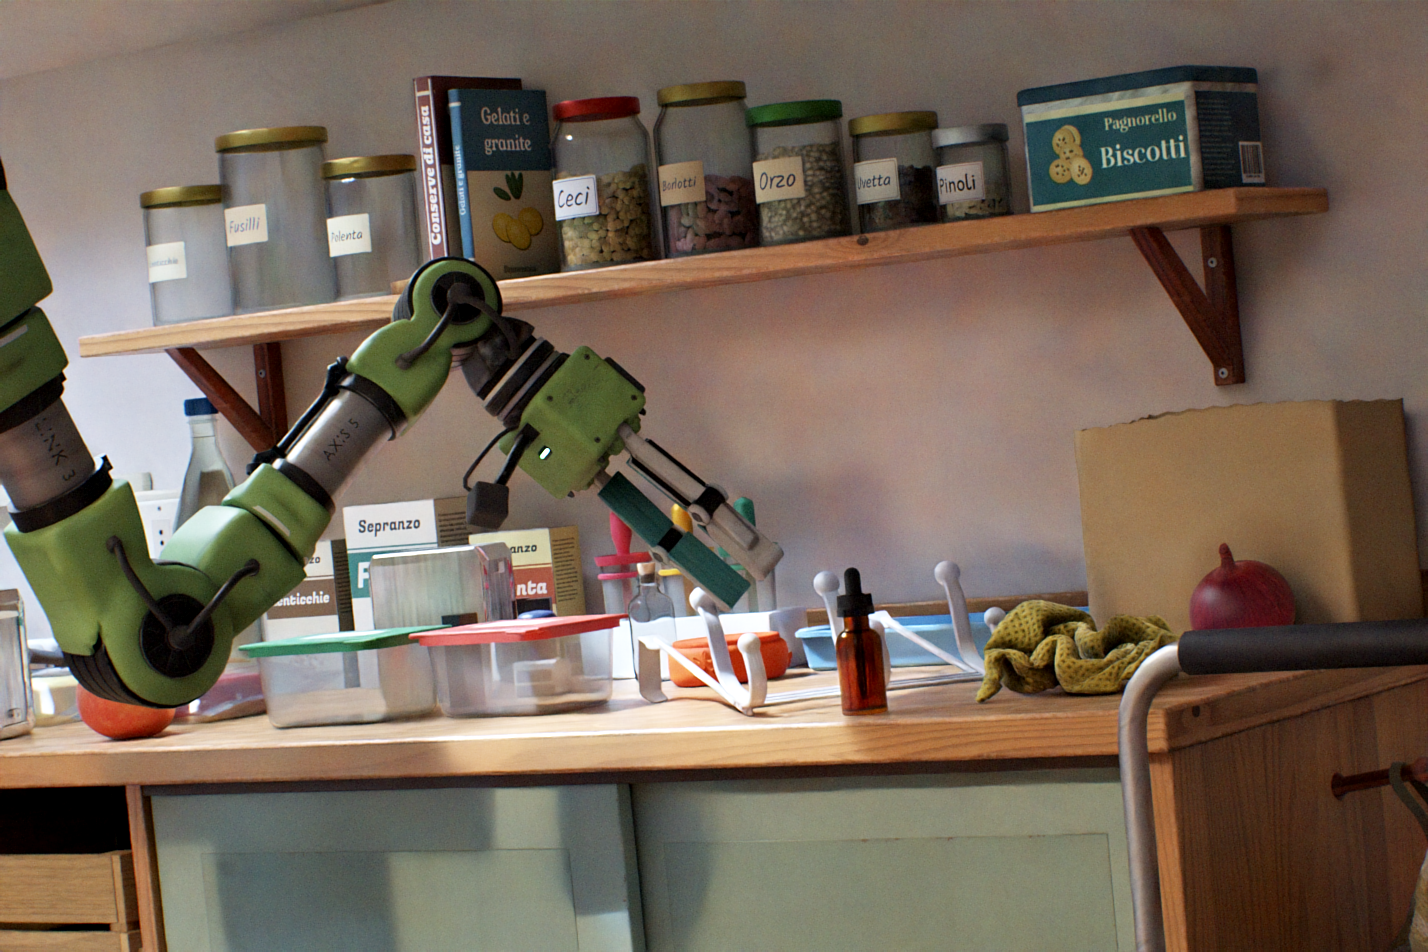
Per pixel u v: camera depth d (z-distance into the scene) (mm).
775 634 3035
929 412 3153
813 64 3195
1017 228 2897
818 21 3189
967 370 3129
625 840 2706
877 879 2606
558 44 3349
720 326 3270
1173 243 3010
